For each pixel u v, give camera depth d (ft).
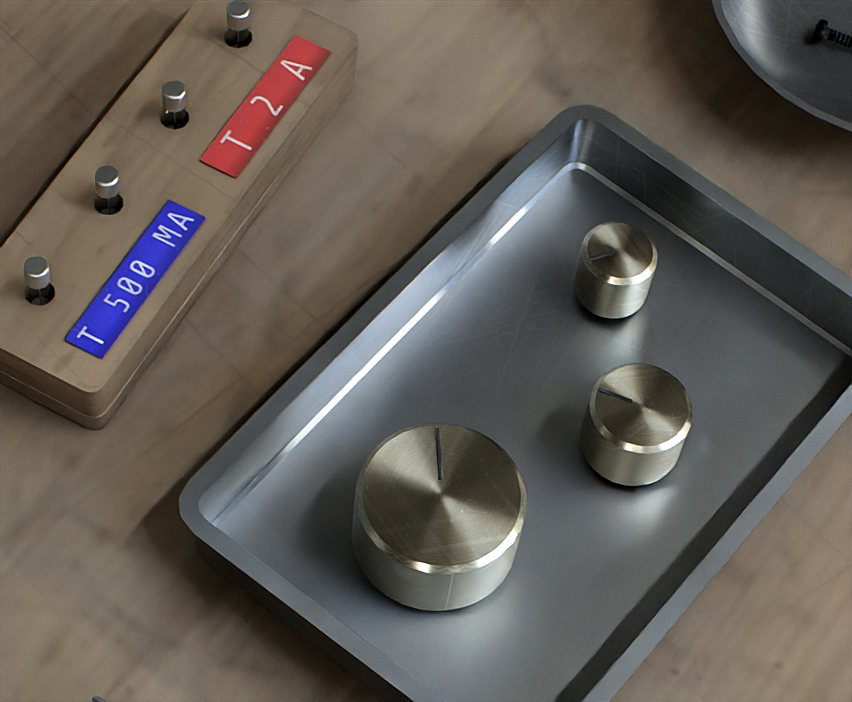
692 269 1.592
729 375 1.562
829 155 1.654
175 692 1.417
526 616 1.468
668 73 1.663
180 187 1.503
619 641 1.470
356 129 1.604
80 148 1.505
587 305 1.551
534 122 1.628
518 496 1.424
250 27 1.563
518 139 1.620
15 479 1.459
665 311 1.575
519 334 1.551
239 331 1.525
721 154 1.640
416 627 1.454
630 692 1.461
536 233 1.586
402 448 1.425
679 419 1.473
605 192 1.608
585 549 1.493
